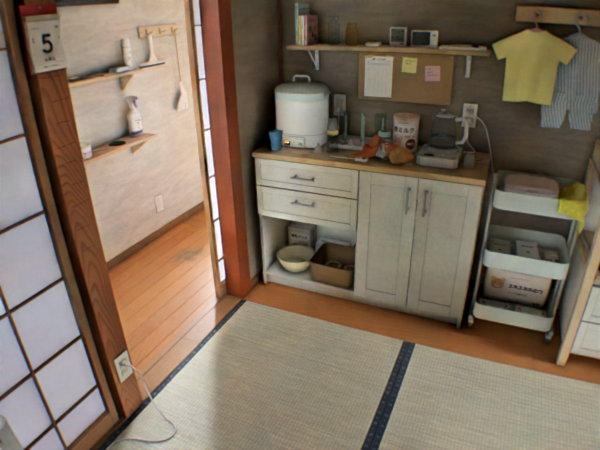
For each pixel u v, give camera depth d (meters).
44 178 1.308
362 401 1.862
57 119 1.292
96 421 1.673
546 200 1.846
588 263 1.755
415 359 2.081
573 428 1.654
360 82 2.386
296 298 2.560
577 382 1.877
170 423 1.768
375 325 2.321
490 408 1.788
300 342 2.219
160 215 3.267
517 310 2.172
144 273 2.832
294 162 2.272
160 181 3.208
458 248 2.086
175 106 3.219
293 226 2.817
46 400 1.451
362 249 2.305
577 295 1.845
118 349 1.690
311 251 2.727
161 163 3.186
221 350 2.174
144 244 3.145
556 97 1.981
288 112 2.313
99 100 2.579
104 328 1.607
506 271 2.230
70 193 1.383
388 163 2.124
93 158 2.411
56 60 1.231
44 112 1.250
